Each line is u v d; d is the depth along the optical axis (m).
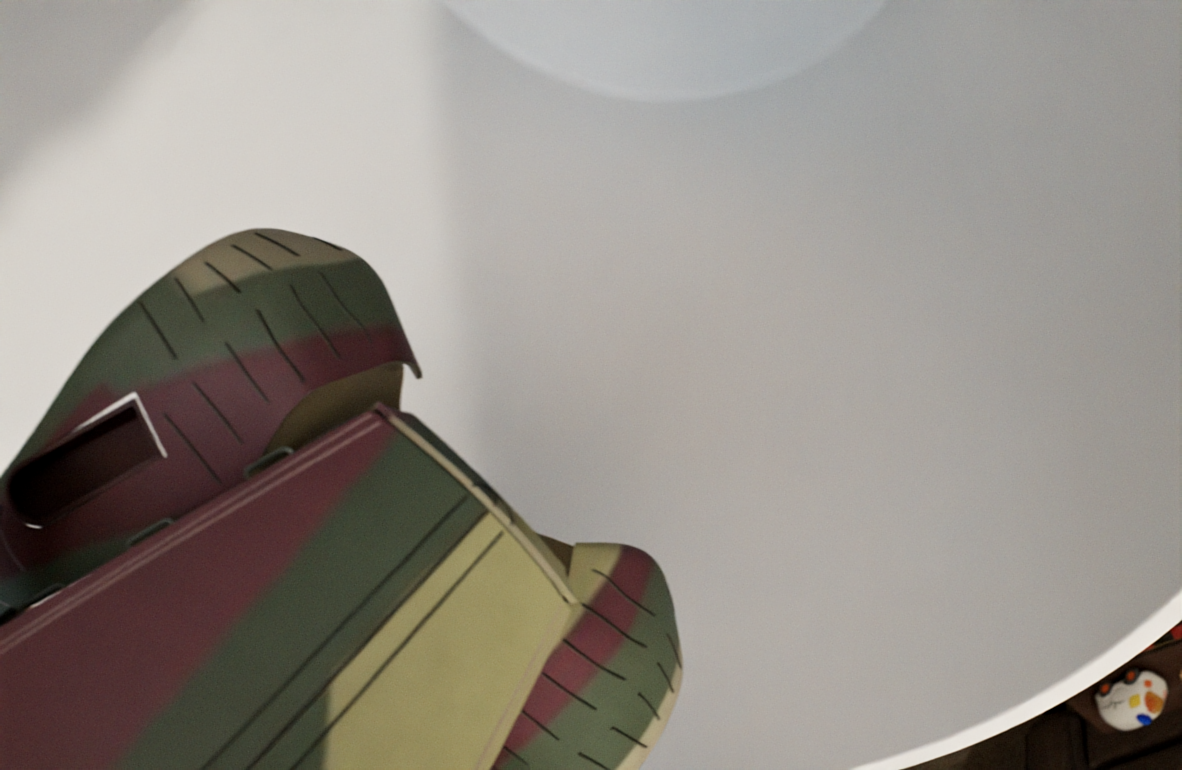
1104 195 0.185
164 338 0.082
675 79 0.459
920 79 0.333
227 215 0.311
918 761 0.176
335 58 0.378
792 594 0.228
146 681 0.060
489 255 0.370
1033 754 1.963
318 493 0.068
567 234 0.385
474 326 0.342
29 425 0.234
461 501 0.070
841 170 0.350
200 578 0.064
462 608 0.069
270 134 0.337
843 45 0.424
